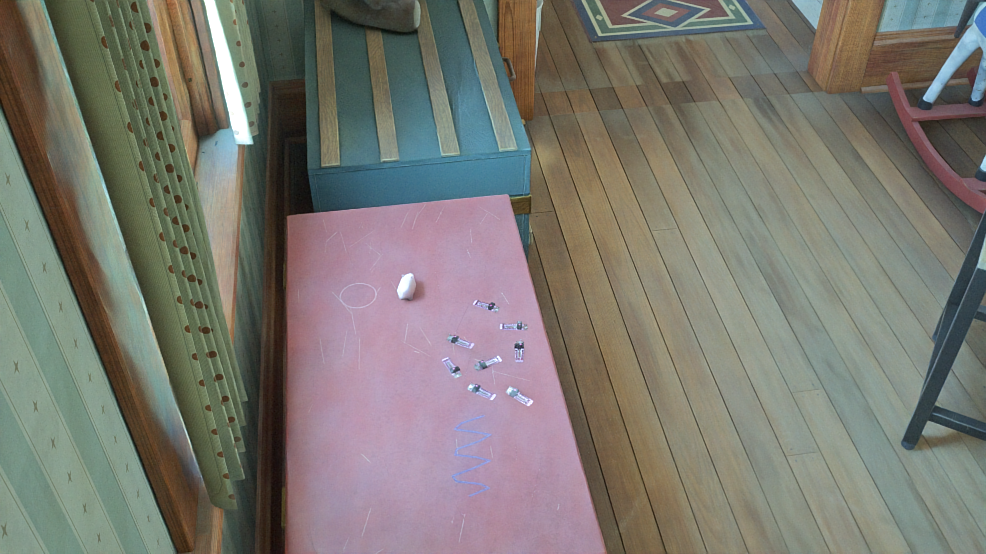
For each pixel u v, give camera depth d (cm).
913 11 316.6
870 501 208.8
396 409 160.2
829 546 200.7
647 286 259.2
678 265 265.5
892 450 218.9
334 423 158.1
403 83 232.2
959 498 209.4
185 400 106.3
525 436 156.1
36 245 80.9
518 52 301.3
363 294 180.7
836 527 204.0
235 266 157.5
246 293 200.6
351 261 187.6
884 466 215.6
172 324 98.4
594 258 267.7
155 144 92.6
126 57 86.3
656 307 253.3
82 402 88.5
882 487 211.5
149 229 90.3
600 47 354.3
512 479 149.9
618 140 310.1
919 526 204.2
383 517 144.8
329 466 151.7
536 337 172.5
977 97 308.6
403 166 209.7
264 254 236.8
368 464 152.0
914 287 258.9
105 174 86.8
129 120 82.5
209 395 110.9
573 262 266.4
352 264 187.0
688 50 352.6
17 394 73.5
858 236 274.7
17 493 71.5
